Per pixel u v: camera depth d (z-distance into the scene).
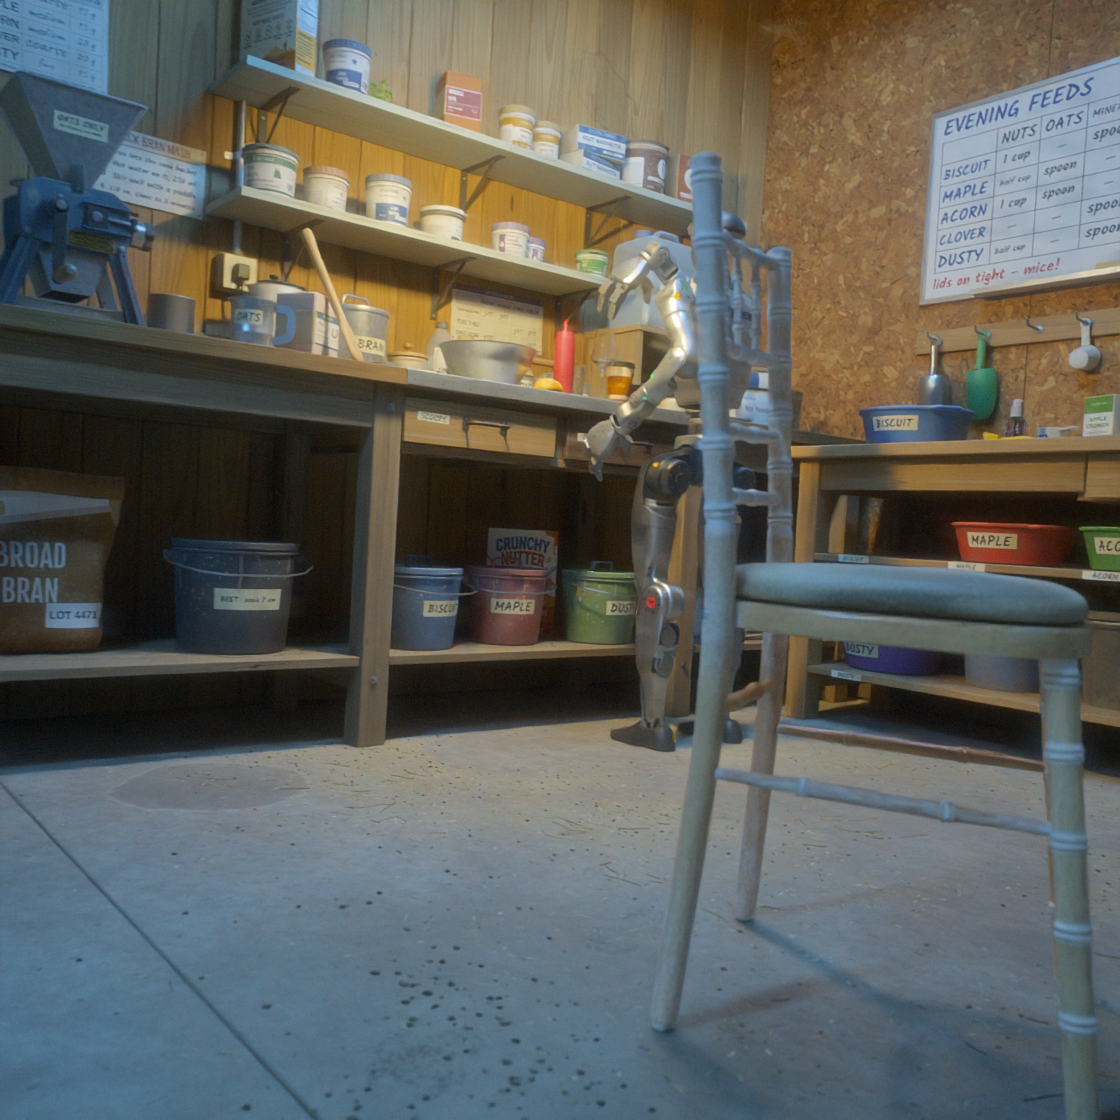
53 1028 1.052
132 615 2.621
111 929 1.301
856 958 1.339
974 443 2.669
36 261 2.136
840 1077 1.040
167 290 2.630
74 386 1.986
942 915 1.515
